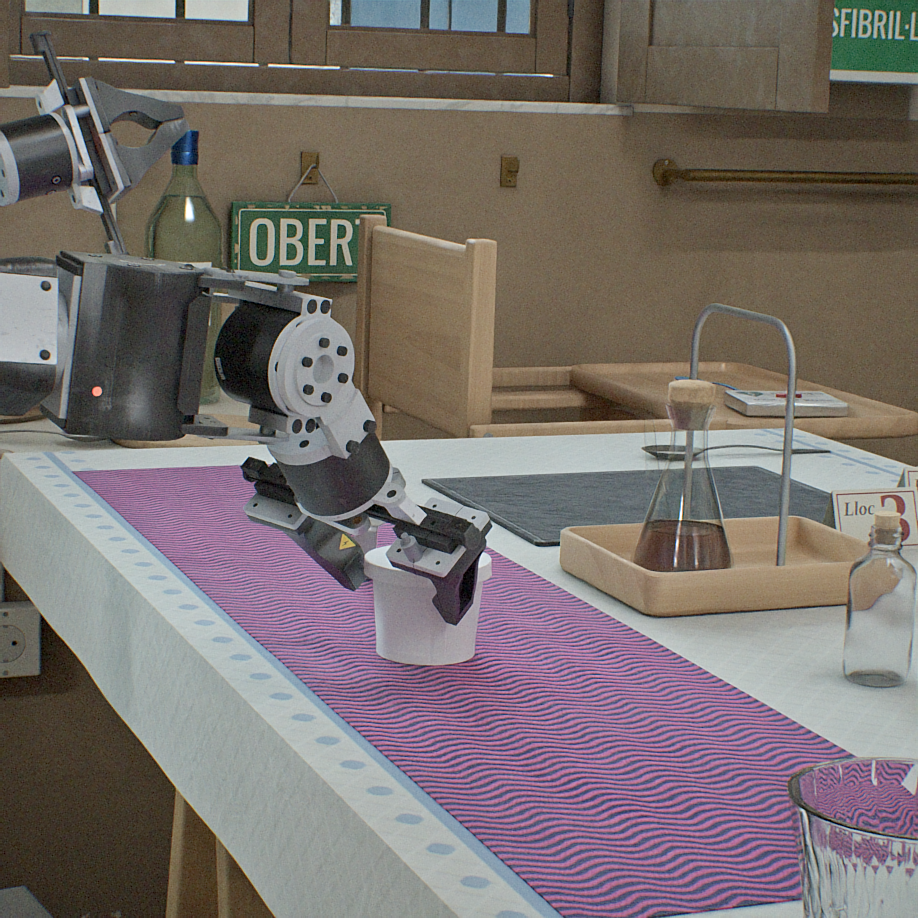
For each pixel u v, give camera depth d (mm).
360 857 995
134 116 1579
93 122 1541
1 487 1878
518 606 1402
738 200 2787
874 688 1245
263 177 2545
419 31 2701
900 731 1164
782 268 2830
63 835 2600
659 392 2520
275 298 1128
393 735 1122
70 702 2573
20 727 2556
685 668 1269
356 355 2491
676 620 1385
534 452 1980
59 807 2592
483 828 989
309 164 2560
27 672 2510
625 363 2674
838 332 2880
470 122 2630
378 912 973
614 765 1086
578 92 2785
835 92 2812
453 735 1125
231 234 2527
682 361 2799
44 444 2107
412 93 2702
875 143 2848
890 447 2944
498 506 1710
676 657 1293
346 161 2580
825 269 2854
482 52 2730
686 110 2736
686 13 2553
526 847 966
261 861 1145
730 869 949
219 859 1512
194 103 2498
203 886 1636
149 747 1380
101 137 1539
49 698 2563
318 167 2565
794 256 2833
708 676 1254
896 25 2597
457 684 1219
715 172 2676
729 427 2260
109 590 1481
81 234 2477
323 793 1046
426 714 1160
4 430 2178
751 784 1064
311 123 2555
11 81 2515
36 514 1728
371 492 1181
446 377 2244
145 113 1570
